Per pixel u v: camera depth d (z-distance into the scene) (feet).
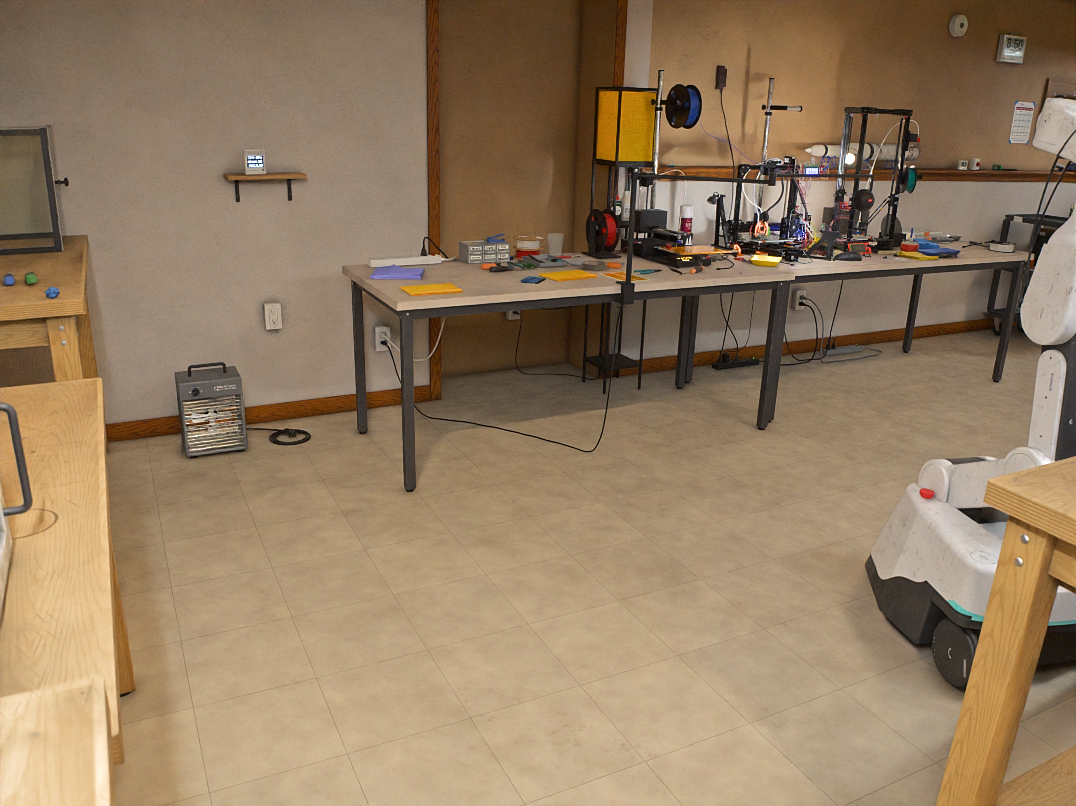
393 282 10.781
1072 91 19.491
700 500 10.677
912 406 14.387
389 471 11.271
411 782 6.065
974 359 17.382
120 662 6.704
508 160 14.570
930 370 16.508
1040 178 19.210
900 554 7.857
